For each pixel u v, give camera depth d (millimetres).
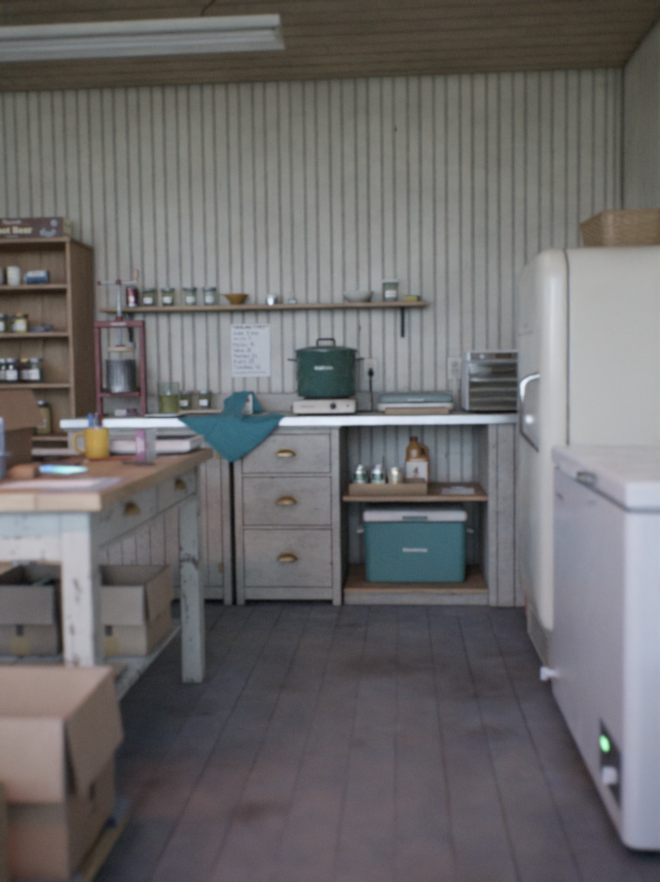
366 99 4883
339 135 4903
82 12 3935
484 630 4000
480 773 2584
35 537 2198
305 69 4717
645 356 3083
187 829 2291
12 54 3797
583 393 3107
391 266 4927
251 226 4973
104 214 5036
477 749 2748
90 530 2185
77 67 4638
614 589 2185
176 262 5017
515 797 2436
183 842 2228
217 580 4500
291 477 4437
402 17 4044
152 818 2350
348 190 4919
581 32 4257
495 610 4330
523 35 4280
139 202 5012
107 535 2324
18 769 1773
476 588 4427
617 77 4772
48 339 5081
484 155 4851
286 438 4427
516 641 3832
